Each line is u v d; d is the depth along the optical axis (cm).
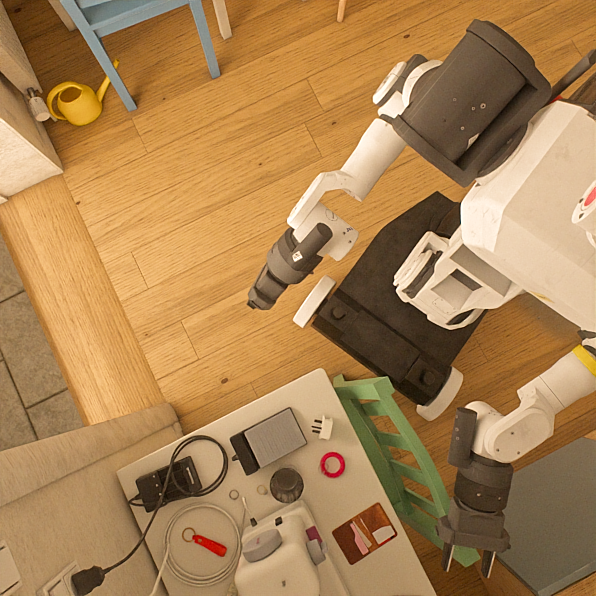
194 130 205.7
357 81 207.8
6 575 68.8
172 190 202.7
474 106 60.0
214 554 115.6
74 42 210.7
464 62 59.2
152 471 117.3
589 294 61.6
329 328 176.0
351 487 117.2
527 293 196.8
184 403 192.7
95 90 208.0
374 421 191.4
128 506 119.0
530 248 61.9
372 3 211.9
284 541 92.1
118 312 196.1
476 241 68.2
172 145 204.9
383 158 91.7
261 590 87.3
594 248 59.4
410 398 179.3
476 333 195.3
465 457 89.7
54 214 200.5
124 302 197.4
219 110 206.6
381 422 191.3
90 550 94.7
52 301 196.4
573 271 60.9
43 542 82.5
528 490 156.3
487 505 88.4
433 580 184.5
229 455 118.2
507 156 62.6
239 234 200.4
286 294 197.4
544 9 211.2
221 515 116.6
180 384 193.6
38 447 92.0
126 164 204.1
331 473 117.0
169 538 116.1
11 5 212.8
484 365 193.7
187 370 194.2
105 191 202.8
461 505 92.3
